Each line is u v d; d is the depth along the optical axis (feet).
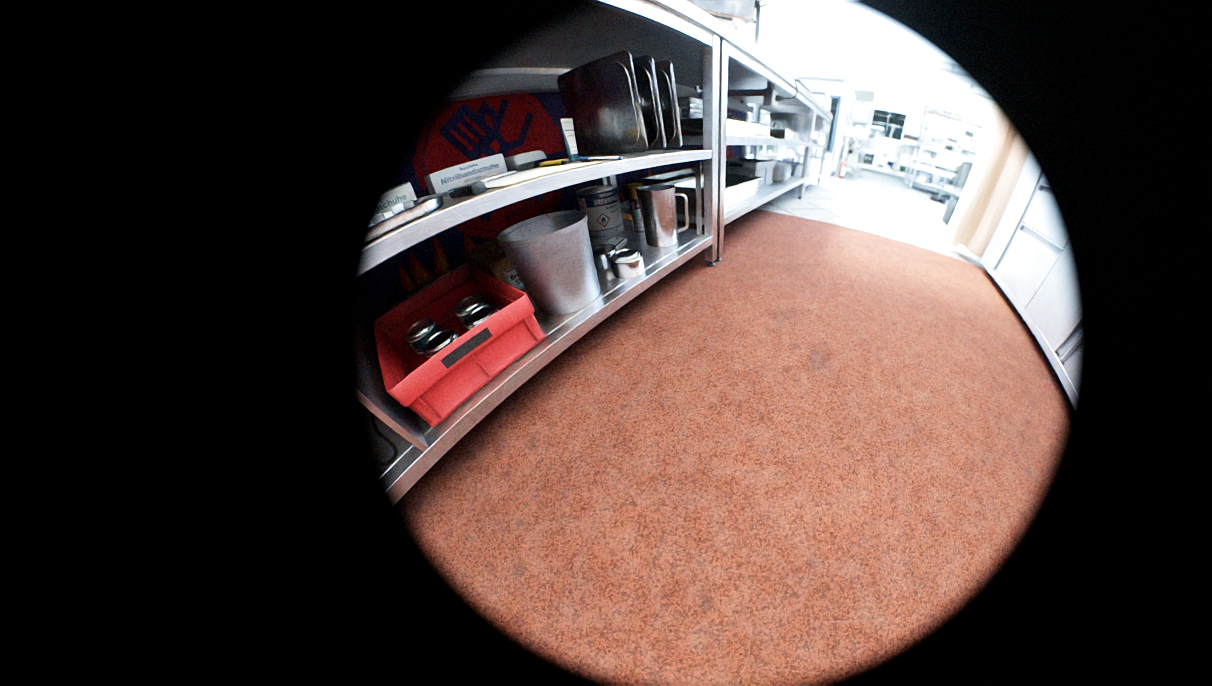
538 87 2.018
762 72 2.818
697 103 3.772
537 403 1.845
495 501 1.259
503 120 2.139
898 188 12.754
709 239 3.239
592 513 1.294
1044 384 1.925
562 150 2.986
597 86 1.723
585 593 0.976
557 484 1.400
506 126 2.205
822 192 8.769
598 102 1.843
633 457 1.574
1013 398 1.832
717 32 1.748
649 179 4.055
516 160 1.891
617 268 2.311
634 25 1.488
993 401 1.830
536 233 1.937
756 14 2.228
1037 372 2.065
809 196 7.956
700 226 3.245
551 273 1.675
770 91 3.708
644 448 1.624
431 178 1.369
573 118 2.064
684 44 2.038
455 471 1.349
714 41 1.825
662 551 1.173
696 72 3.214
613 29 1.506
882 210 7.336
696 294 3.050
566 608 0.904
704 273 3.460
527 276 1.653
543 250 1.544
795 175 7.681
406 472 0.899
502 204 1.088
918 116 16.133
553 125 2.702
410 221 0.777
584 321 1.895
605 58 1.513
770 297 3.023
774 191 5.040
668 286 3.190
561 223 2.000
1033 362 2.189
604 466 1.516
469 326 1.530
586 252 1.847
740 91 3.973
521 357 1.581
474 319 1.574
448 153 1.807
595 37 1.604
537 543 1.126
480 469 1.395
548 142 2.763
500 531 1.133
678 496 1.402
